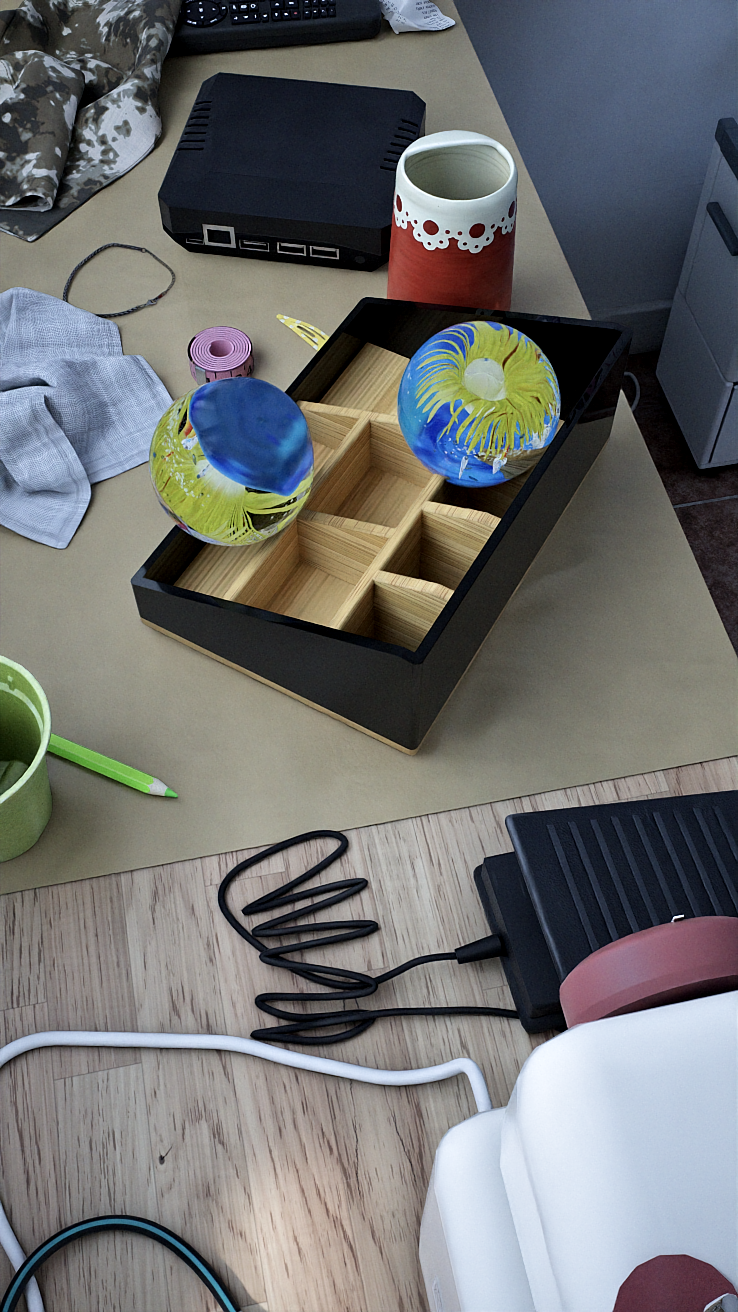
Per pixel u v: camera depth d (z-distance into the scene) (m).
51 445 0.791
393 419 0.753
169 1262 0.564
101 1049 0.615
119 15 1.041
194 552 0.752
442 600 0.651
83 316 0.867
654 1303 0.297
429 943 0.645
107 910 0.654
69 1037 0.612
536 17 1.597
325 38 1.054
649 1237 0.307
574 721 0.713
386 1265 0.564
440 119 1.007
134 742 0.705
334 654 0.647
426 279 0.817
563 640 0.742
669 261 1.989
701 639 0.742
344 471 0.757
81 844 0.672
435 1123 0.597
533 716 0.714
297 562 0.752
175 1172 0.585
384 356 0.845
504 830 0.678
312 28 1.044
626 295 2.031
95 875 0.662
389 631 0.702
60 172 0.950
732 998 0.346
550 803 0.687
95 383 0.826
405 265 0.820
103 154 0.977
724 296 1.743
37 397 0.779
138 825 0.678
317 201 0.879
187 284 0.903
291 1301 0.556
